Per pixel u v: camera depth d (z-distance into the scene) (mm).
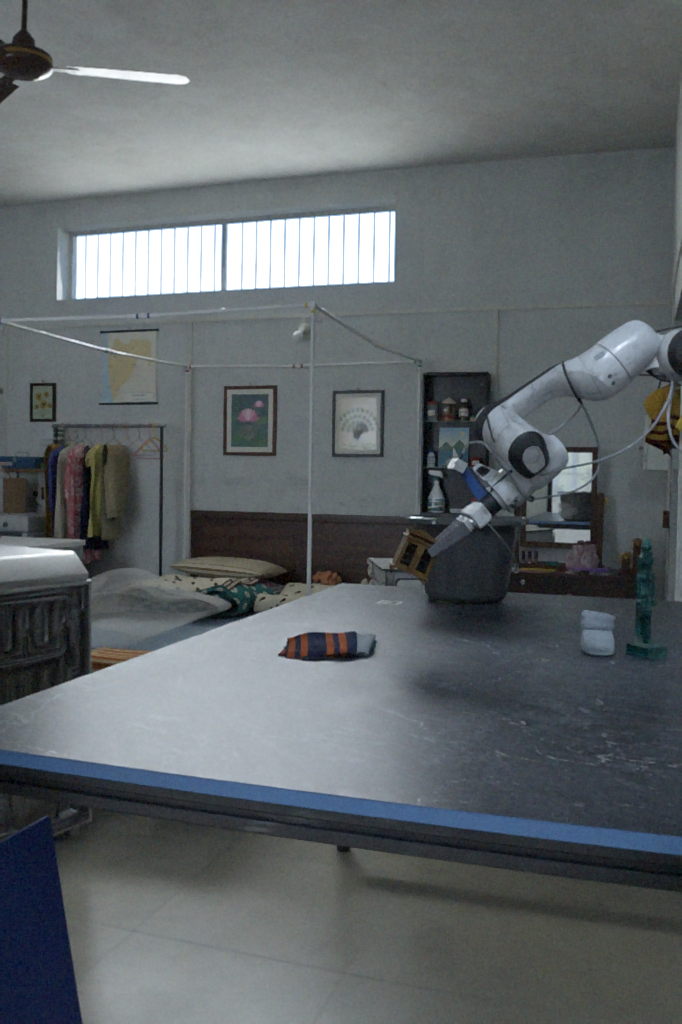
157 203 5961
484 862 986
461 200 5337
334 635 1876
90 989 2148
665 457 4609
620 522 5120
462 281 5352
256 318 5755
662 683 1606
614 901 2653
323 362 5638
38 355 6287
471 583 2527
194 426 5929
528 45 3816
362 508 5591
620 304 5067
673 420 3445
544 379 1953
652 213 5007
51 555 3002
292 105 4515
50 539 5420
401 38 3782
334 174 5573
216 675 1620
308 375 5672
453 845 1003
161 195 5950
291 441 5722
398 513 5522
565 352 5182
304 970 2259
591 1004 2119
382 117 4652
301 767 1120
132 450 6078
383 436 5535
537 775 1102
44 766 1144
